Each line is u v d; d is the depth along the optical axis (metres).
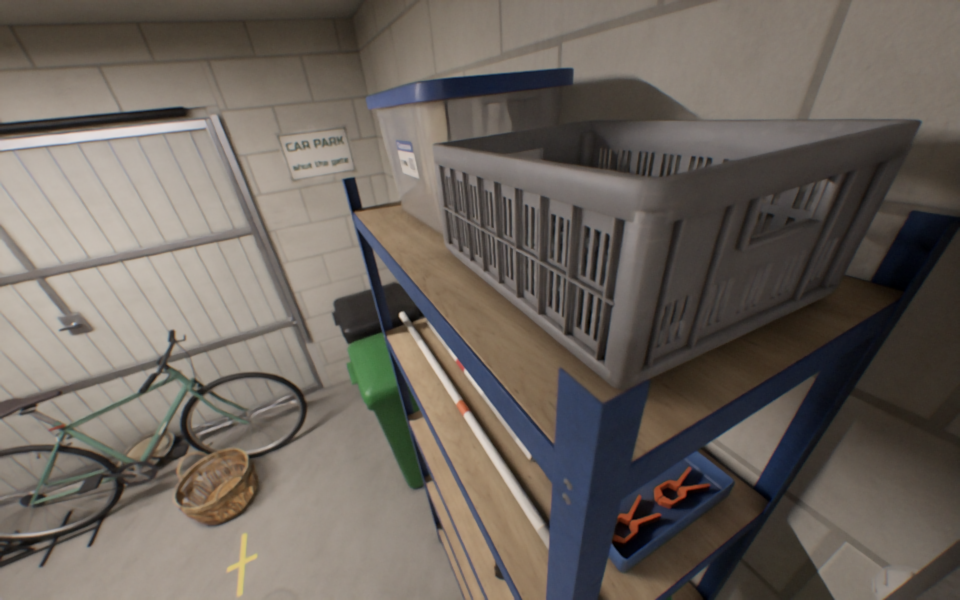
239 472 2.223
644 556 0.516
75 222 1.830
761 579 0.644
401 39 1.396
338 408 2.678
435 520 1.737
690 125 0.441
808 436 0.497
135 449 2.368
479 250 0.469
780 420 0.528
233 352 2.473
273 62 1.871
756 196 0.229
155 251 2.010
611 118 0.634
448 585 1.624
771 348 0.313
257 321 2.454
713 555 0.526
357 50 2.010
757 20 0.414
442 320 0.414
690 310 0.271
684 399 0.273
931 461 0.394
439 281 0.499
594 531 0.248
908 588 0.299
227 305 2.324
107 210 1.864
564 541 0.274
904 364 0.390
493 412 0.796
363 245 0.982
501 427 0.757
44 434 2.181
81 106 1.639
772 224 0.391
